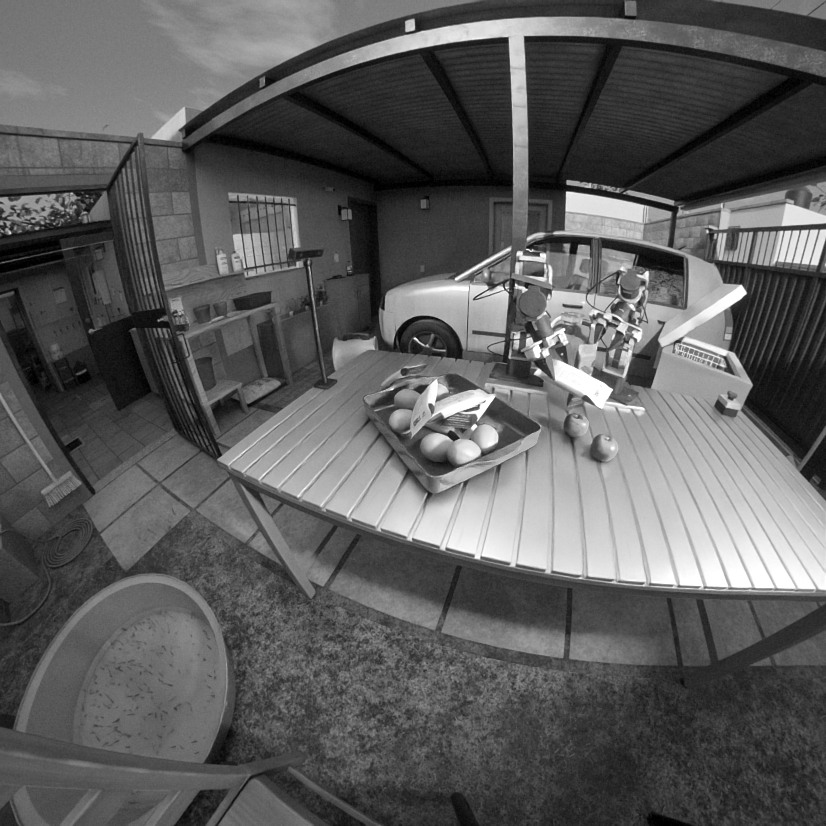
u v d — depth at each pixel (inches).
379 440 26.54
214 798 12.19
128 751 13.12
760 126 27.26
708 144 44.66
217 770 8.14
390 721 23.53
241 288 95.80
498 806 13.79
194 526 49.42
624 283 23.74
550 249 152.00
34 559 30.72
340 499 20.22
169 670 24.05
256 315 107.02
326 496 20.45
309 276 29.98
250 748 18.19
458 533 17.44
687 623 27.40
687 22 14.90
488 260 85.01
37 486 36.94
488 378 36.63
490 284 86.41
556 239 109.01
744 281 79.66
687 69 23.75
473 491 20.64
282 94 41.83
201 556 43.40
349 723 23.02
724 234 95.35
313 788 13.09
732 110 27.77
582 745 17.94
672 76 27.12
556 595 37.79
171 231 63.58
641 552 14.60
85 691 16.67
